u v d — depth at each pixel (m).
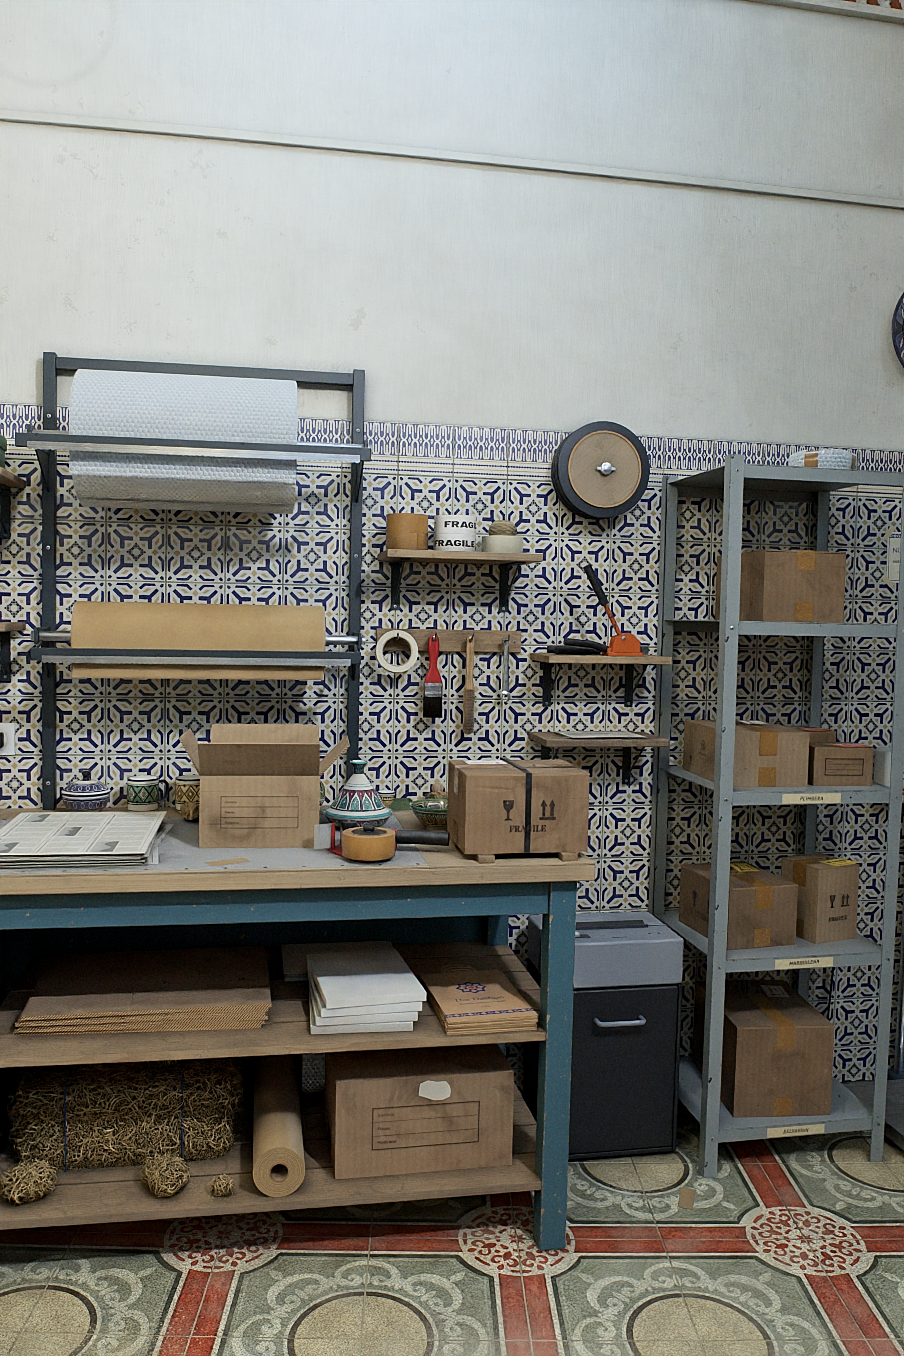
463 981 2.443
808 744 2.610
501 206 2.774
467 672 2.767
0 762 2.622
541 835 2.194
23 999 2.336
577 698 2.883
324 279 2.703
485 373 2.793
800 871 2.720
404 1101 2.253
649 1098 2.641
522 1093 2.922
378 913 2.147
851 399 2.986
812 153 2.922
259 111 2.649
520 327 2.802
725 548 2.486
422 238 2.742
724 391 2.916
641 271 2.853
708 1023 2.546
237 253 2.660
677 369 2.888
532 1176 2.261
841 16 2.914
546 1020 2.219
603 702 2.898
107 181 2.594
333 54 2.673
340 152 2.691
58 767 2.648
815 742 2.734
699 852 2.975
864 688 3.038
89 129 2.578
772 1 2.860
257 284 2.674
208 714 2.707
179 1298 2.060
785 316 2.936
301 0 2.651
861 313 2.977
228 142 2.640
